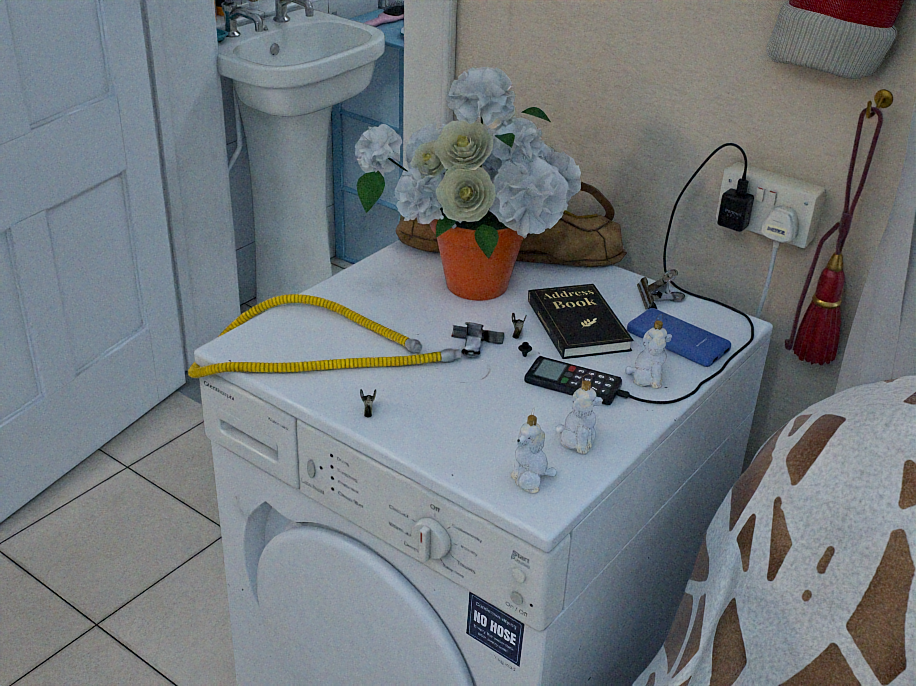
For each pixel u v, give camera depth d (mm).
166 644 2209
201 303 2964
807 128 1596
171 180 2711
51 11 2221
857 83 1525
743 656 1417
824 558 1353
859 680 1346
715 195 1732
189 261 2874
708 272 1799
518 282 1731
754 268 1743
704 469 1634
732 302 1794
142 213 2611
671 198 1784
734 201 1637
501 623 1382
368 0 3299
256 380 1481
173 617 2269
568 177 1629
